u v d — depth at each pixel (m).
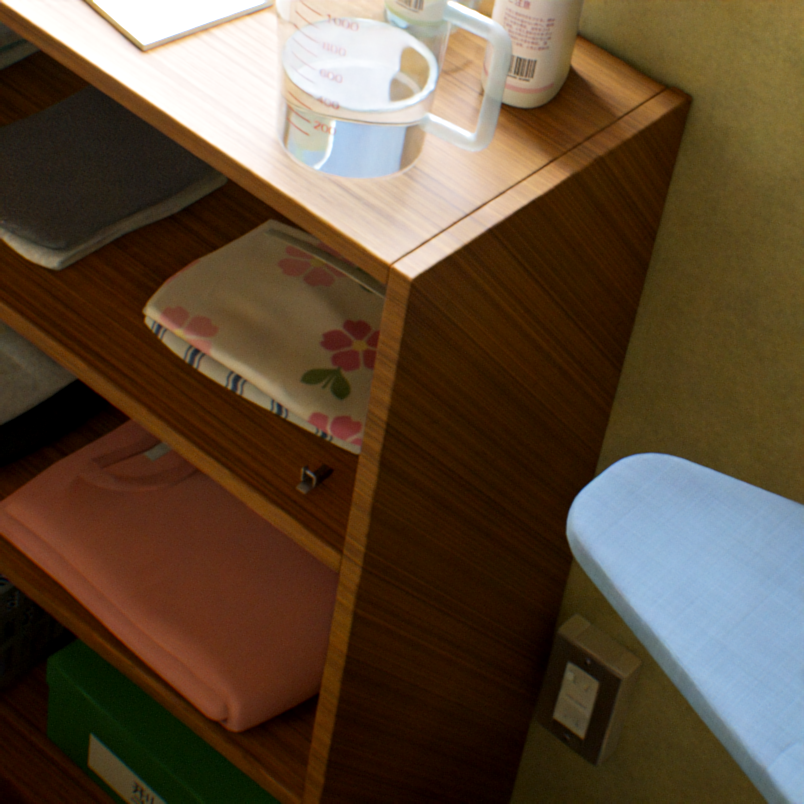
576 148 1.572
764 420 1.741
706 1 1.600
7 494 1.980
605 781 2.058
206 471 1.677
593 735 1.991
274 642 1.845
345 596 1.636
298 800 1.798
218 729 1.834
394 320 1.469
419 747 1.888
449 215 1.495
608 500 1.499
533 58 1.565
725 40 1.604
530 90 1.582
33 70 1.970
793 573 1.479
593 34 1.679
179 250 1.830
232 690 1.808
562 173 1.549
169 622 1.845
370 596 1.648
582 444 1.824
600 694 1.960
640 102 1.625
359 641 1.674
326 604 1.881
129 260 1.812
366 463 1.553
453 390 1.577
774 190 1.636
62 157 1.848
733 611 1.446
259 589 1.879
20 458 2.013
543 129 1.582
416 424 1.558
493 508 1.746
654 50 1.649
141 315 1.767
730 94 1.623
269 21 1.620
